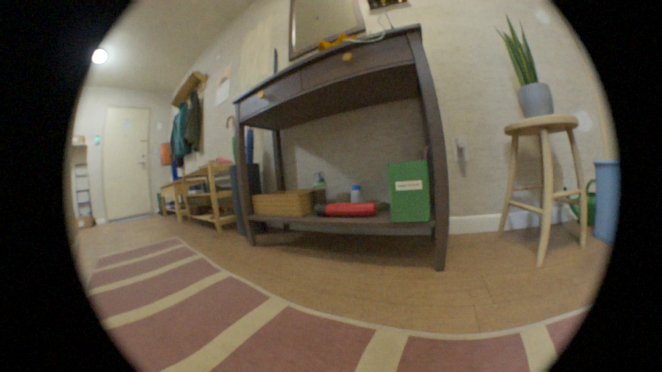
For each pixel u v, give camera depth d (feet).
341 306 1.257
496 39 1.647
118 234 2.739
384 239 2.644
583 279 0.439
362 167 2.920
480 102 2.008
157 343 0.501
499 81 1.803
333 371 0.638
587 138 1.060
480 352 0.519
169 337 0.615
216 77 4.860
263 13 3.709
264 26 3.691
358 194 2.283
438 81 2.241
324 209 2.207
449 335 0.735
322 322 1.055
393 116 2.617
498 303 0.838
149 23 2.385
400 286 1.424
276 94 2.175
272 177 3.821
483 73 1.900
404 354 0.692
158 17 2.437
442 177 1.440
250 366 0.619
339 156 3.078
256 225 3.390
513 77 1.672
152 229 3.675
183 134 5.311
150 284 1.167
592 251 0.568
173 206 5.153
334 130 3.071
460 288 1.177
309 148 3.327
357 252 2.302
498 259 1.382
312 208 2.547
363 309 1.193
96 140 3.457
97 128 3.426
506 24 1.459
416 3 2.096
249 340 0.833
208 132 5.152
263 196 2.577
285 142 3.571
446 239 1.464
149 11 1.892
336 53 1.752
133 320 0.560
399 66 1.505
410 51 1.417
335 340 0.877
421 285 1.371
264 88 2.272
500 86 1.812
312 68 1.903
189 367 0.454
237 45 4.271
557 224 1.472
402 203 1.621
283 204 2.406
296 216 2.324
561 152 1.426
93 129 3.168
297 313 1.158
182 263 1.856
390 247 2.322
